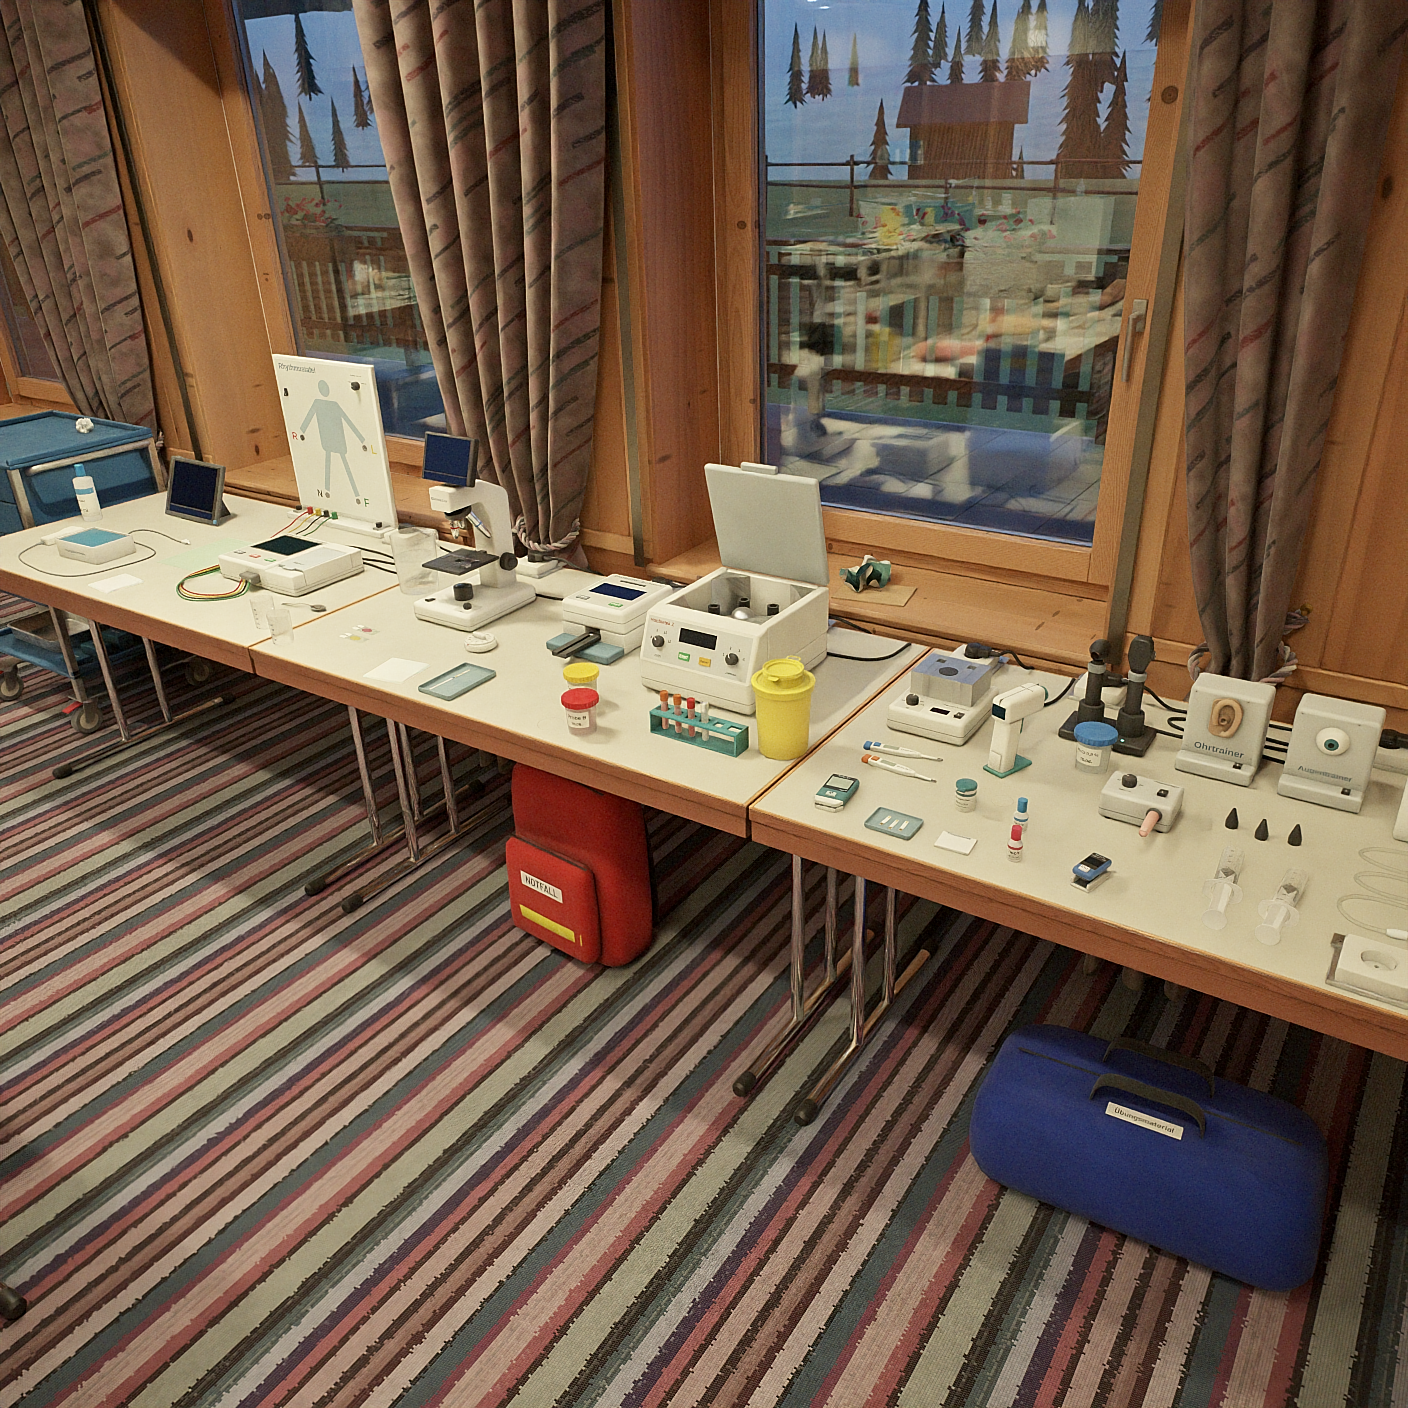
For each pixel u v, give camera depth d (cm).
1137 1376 181.6
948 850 180.0
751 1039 249.3
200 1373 186.7
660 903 293.4
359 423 319.5
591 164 259.2
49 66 334.7
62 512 362.1
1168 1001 256.3
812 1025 252.5
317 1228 210.1
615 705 228.3
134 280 370.8
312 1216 212.4
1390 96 180.5
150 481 383.4
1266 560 204.1
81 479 342.3
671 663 226.8
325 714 394.2
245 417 403.1
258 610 279.3
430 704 231.2
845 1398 179.6
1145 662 200.7
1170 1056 203.3
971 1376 182.2
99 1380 186.3
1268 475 207.6
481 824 329.2
